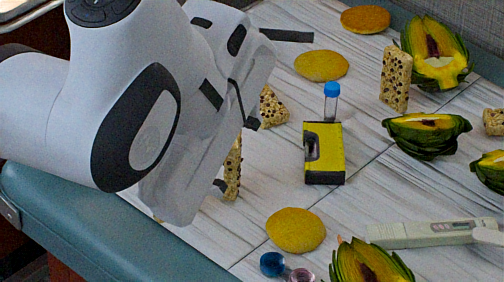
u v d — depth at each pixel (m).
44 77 1.055
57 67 1.065
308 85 1.680
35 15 1.556
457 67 1.664
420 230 1.453
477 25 1.843
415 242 1.448
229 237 1.462
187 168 1.193
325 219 1.489
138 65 1.036
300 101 1.654
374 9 1.796
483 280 1.419
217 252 1.444
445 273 1.427
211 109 1.147
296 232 1.455
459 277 1.422
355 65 1.716
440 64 1.661
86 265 1.489
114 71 1.023
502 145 1.599
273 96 1.629
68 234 1.487
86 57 1.023
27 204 1.525
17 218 1.545
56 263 1.636
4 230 2.364
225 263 1.431
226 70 1.155
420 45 1.666
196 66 1.108
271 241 1.459
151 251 1.447
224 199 1.506
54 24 2.204
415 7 1.914
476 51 1.755
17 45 1.105
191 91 1.113
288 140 1.595
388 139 1.601
